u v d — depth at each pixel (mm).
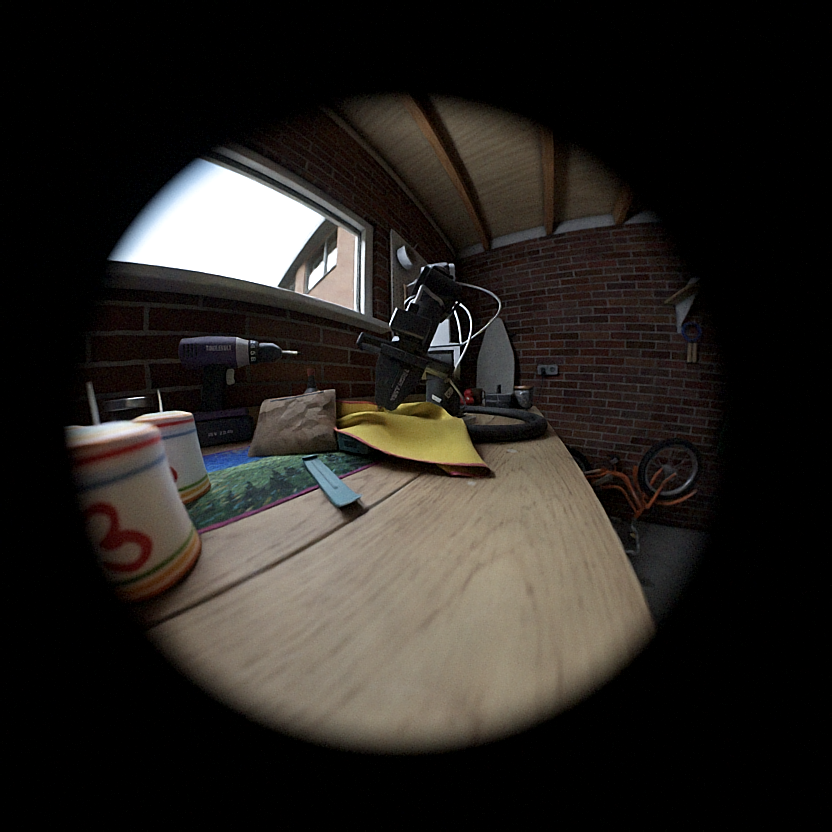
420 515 106
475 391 979
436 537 86
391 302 733
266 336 386
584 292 824
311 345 492
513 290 1135
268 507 105
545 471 148
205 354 218
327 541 83
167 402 234
